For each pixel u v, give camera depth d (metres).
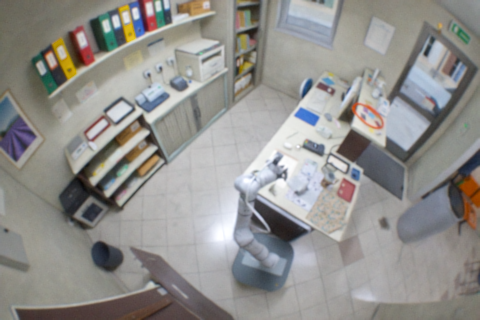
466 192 1.342
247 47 2.413
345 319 1.170
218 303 1.357
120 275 1.404
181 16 1.386
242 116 2.715
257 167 1.356
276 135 1.537
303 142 1.495
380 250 1.582
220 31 1.791
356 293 1.331
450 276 1.041
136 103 1.694
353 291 1.351
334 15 1.699
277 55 2.634
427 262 1.336
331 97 1.918
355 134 1.209
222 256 1.635
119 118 1.340
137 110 1.464
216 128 2.565
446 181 1.665
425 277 1.214
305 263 1.587
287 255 1.384
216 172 2.170
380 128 1.170
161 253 1.607
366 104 1.326
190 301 0.938
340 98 1.925
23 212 0.670
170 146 2.121
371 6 1.232
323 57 2.196
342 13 1.549
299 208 1.179
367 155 2.374
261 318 1.271
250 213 0.777
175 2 1.376
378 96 1.395
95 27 0.849
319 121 1.664
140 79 1.667
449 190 0.976
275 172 0.818
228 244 1.707
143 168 1.898
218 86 2.290
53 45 0.569
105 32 0.856
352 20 1.537
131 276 1.420
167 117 1.818
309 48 2.226
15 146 0.691
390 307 1.004
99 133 1.278
